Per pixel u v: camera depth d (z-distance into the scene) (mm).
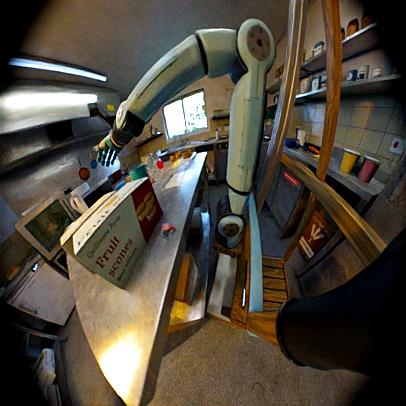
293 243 410
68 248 63
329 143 130
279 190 879
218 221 313
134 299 91
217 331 460
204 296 540
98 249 73
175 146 2389
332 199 64
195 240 935
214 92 1614
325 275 220
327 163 159
